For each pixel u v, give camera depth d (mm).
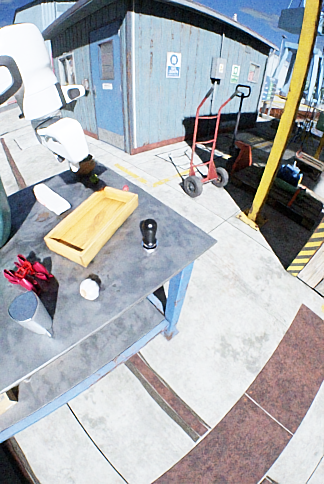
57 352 378
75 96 324
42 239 603
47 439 745
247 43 2900
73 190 801
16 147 3738
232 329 1263
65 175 896
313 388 930
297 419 815
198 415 901
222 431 828
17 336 389
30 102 268
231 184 2557
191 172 2229
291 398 912
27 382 773
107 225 576
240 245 1797
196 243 609
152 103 2711
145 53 2083
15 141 4094
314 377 979
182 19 1943
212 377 1053
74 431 804
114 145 3328
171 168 2791
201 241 615
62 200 687
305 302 1383
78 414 874
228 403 940
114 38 1934
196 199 2270
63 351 381
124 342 970
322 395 888
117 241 606
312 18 633
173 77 2595
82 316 441
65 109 4200
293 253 1745
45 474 598
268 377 1024
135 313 1084
